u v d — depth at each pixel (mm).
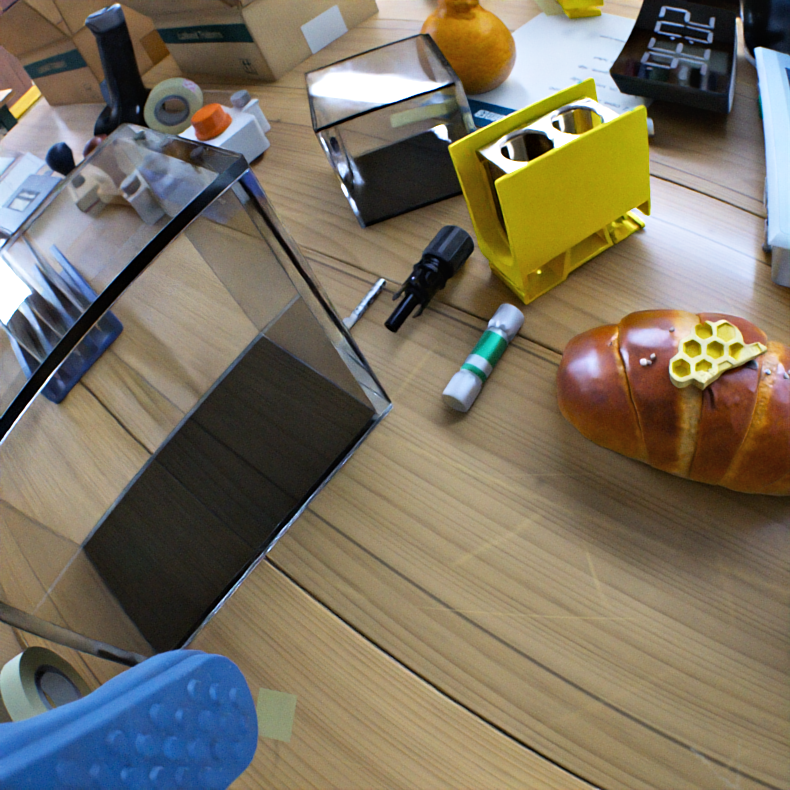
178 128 502
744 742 169
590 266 297
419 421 281
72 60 591
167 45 568
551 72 395
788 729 164
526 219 249
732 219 287
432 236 338
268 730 225
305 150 422
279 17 464
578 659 209
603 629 212
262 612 255
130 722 50
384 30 505
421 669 225
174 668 65
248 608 258
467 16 346
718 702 182
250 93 509
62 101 730
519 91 391
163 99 478
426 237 339
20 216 524
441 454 270
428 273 300
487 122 379
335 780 208
